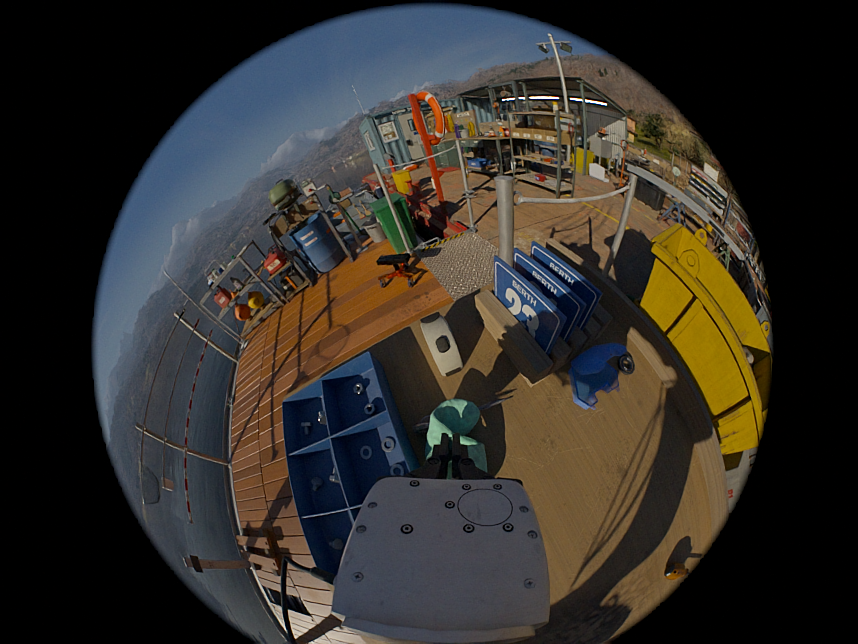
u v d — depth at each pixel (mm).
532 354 227
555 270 223
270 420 1312
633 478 143
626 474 151
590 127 2375
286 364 1589
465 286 1494
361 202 4702
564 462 193
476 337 317
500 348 297
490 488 100
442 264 1704
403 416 279
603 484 159
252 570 524
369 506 87
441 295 1513
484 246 1716
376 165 1163
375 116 3497
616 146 2169
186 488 487
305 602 437
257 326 2186
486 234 1833
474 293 366
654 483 121
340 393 320
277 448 1163
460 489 101
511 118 2259
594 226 1607
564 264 202
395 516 79
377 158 5360
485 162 2959
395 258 1521
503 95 1552
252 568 534
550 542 143
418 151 4844
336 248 2127
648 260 1194
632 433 175
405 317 1485
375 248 2215
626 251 1319
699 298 303
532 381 239
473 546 59
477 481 109
